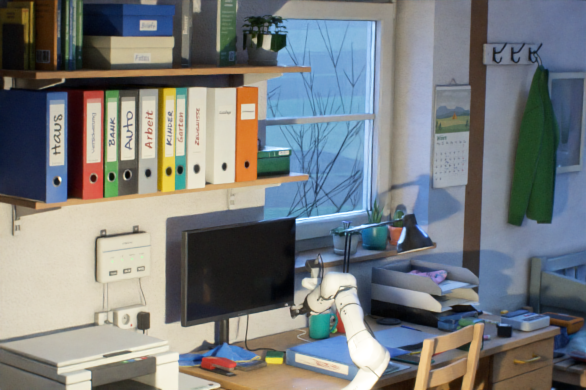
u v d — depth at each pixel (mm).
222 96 4435
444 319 5170
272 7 5216
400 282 5327
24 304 4271
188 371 4525
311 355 4765
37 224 4278
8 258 4208
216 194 4847
